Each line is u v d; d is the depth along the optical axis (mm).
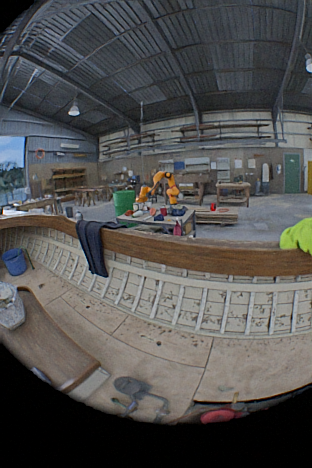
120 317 635
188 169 7962
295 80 3690
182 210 1933
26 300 314
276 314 512
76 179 8313
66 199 7145
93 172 9780
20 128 4108
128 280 902
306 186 5997
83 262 1033
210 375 249
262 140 5737
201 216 3422
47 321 276
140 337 503
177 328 586
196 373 271
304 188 6051
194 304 718
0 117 2549
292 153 6078
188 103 6744
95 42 2467
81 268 998
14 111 3369
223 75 4544
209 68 4265
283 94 4841
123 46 2980
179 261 703
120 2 1216
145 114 7746
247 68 3870
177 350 428
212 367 299
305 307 450
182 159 8018
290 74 3487
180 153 8010
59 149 7033
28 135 4615
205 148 7775
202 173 7770
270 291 595
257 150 6702
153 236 901
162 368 305
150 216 1846
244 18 1784
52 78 3256
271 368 185
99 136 9938
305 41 1649
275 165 6488
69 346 206
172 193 2484
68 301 641
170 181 2455
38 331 180
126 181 9181
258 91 4992
